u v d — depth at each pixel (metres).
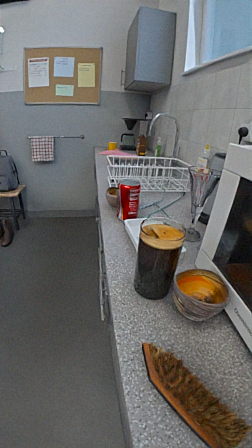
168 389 0.178
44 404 0.673
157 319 0.285
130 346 0.243
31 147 1.934
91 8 1.361
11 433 0.500
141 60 1.256
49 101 1.742
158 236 0.290
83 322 1.141
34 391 0.722
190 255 0.439
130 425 0.150
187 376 0.193
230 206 0.280
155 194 0.793
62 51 1.529
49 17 1.338
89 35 1.502
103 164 1.243
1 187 1.811
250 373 0.197
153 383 0.192
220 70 0.791
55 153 2.013
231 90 0.735
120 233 0.508
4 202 2.163
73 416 0.644
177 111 1.296
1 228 1.860
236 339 0.249
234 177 0.268
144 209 0.653
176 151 1.230
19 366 0.826
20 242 1.838
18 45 1.418
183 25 1.048
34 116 1.792
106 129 1.986
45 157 1.934
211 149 0.938
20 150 1.926
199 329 0.269
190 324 0.277
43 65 1.561
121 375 0.205
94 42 1.545
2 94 1.619
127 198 0.529
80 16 1.388
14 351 0.898
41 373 0.817
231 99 0.745
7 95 1.635
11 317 1.096
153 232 0.285
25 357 0.880
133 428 0.146
